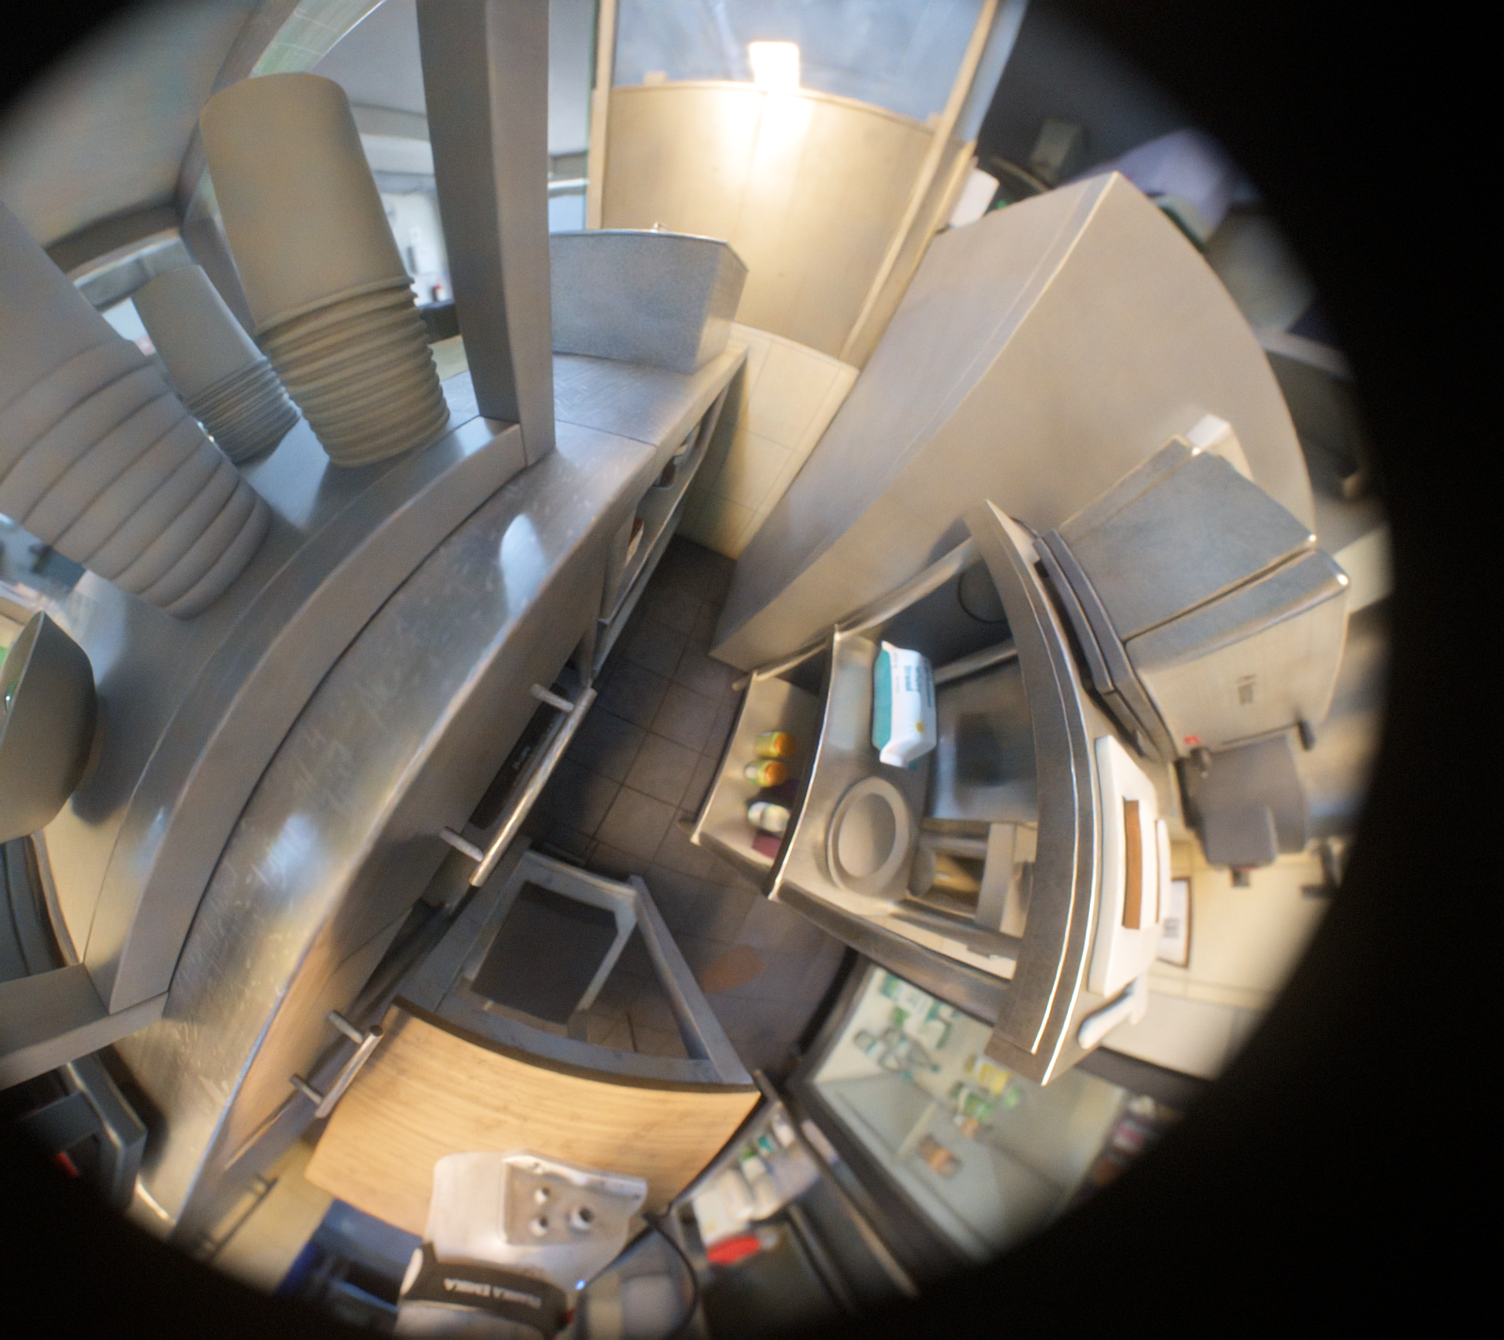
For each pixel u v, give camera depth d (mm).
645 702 938
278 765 75
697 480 1030
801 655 626
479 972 339
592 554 169
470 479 129
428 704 96
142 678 51
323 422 94
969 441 190
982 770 254
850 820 328
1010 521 186
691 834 619
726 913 583
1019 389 105
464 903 578
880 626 519
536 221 59
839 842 311
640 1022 379
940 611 394
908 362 270
